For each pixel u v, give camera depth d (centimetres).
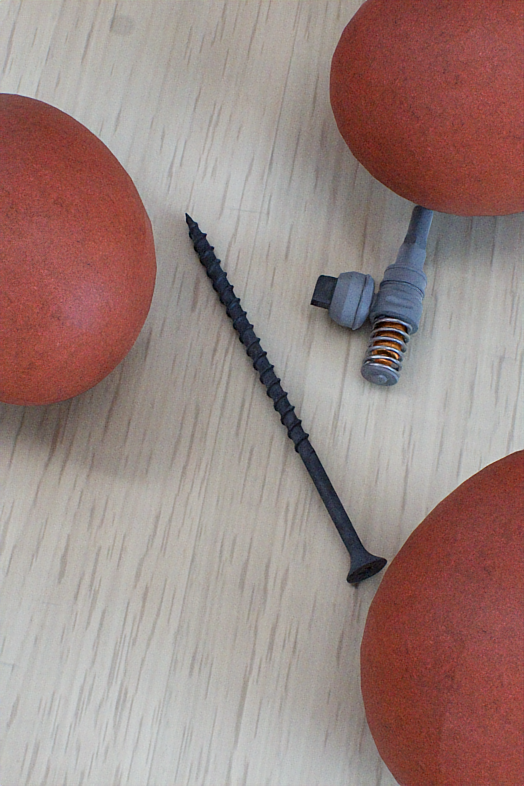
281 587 42.8
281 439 44.2
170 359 44.9
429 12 42.0
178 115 47.6
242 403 44.5
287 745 41.4
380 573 42.9
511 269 46.0
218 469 43.9
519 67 41.5
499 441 44.2
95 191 40.5
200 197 46.7
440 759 36.9
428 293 45.7
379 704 37.8
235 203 46.6
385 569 43.0
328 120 47.5
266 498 43.6
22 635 42.3
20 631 42.3
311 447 43.6
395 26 42.2
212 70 48.1
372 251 46.1
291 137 47.3
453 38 41.6
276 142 47.3
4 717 41.6
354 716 41.6
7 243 39.4
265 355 44.6
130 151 47.1
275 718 41.6
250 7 48.8
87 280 39.9
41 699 41.7
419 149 42.4
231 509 43.5
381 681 37.7
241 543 43.2
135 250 41.0
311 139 47.3
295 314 45.4
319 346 45.1
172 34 48.5
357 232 46.3
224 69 48.1
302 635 42.3
